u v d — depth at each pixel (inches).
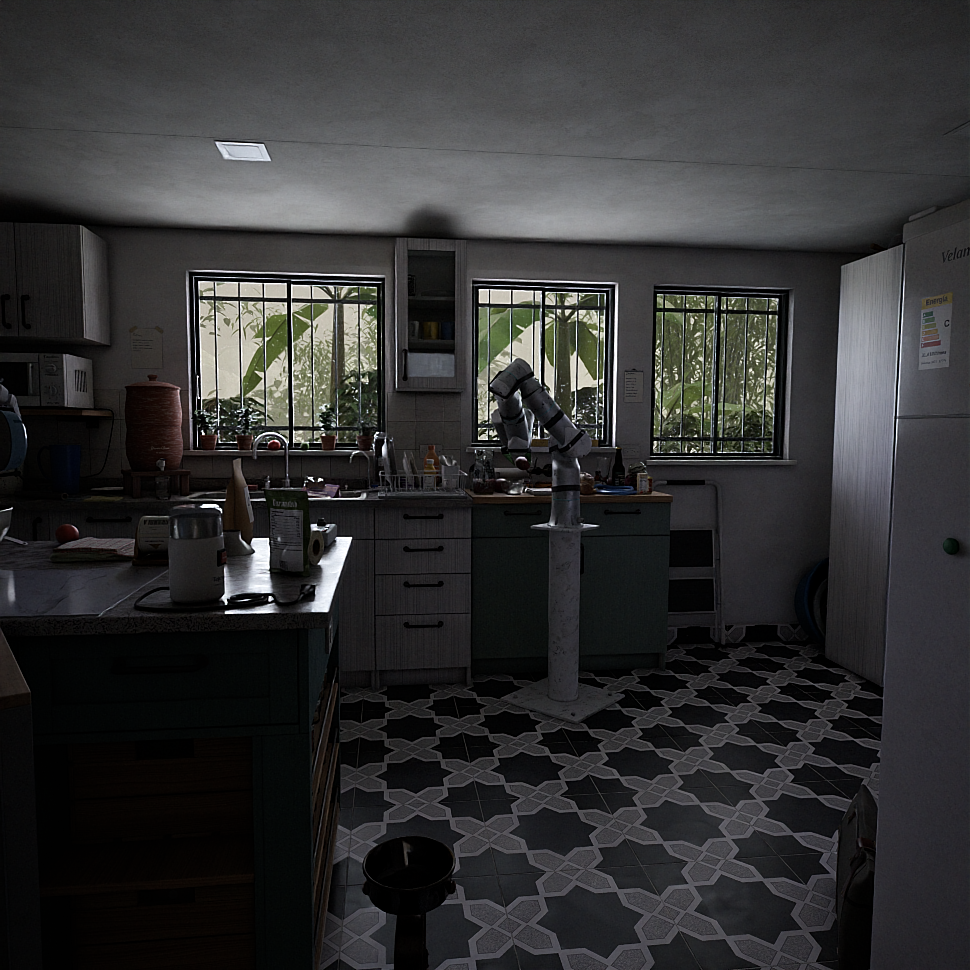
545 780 100.56
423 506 131.14
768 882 78.11
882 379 135.98
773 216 134.80
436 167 110.43
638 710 125.83
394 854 62.45
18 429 35.46
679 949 67.96
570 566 126.45
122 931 57.17
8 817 35.44
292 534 62.69
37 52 77.12
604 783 99.79
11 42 75.14
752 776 102.03
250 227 144.00
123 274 144.67
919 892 53.91
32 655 49.97
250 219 138.48
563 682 127.94
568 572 126.47
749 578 165.70
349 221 139.47
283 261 148.16
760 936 69.76
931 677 52.62
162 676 51.37
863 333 141.36
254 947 58.55
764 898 75.43
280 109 90.61
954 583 50.44
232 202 128.09
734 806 93.87
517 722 120.41
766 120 93.10
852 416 144.82
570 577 126.60
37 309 131.24
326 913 66.96
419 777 101.24
